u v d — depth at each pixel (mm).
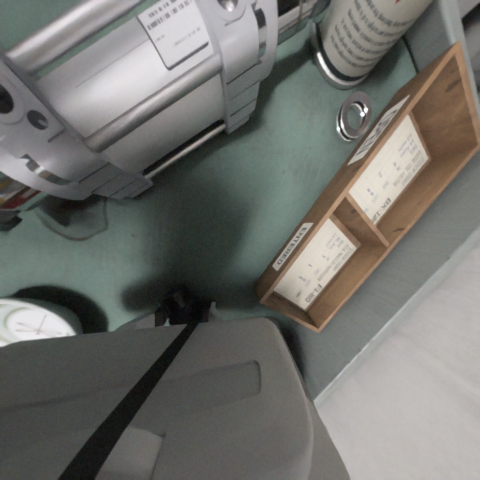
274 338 83
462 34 98
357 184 133
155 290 129
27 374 53
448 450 74
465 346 86
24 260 101
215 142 104
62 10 72
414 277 110
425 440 81
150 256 119
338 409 119
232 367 64
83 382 52
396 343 112
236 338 81
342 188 106
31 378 51
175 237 119
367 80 113
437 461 75
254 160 113
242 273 143
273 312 169
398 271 122
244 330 89
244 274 144
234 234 129
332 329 142
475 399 75
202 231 122
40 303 95
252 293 153
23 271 103
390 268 128
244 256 138
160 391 52
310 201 135
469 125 111
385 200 146
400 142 129
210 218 120
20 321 105
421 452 80
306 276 154
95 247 108
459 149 126
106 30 77
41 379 51
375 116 123
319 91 108
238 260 138
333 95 111
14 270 102
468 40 529
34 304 93
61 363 58
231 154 109
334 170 130
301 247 109
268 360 68
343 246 152
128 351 66
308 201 134
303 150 119
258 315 165
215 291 143
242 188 118
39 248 101
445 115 114
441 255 104
